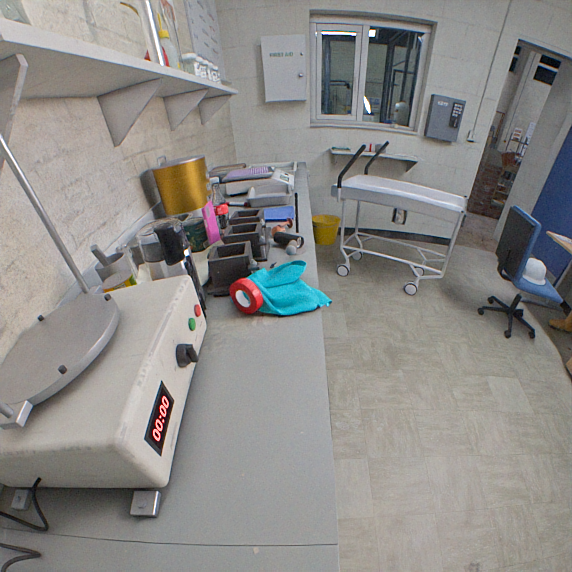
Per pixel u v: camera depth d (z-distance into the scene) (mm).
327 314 1898
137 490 371
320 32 950
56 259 445
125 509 358
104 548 333
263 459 391
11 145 243
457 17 761
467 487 1322
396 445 1427
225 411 427
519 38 784
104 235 588
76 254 504
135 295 372
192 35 628
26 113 240
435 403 1547
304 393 440
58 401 278
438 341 1789
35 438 255
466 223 3132
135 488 372
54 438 254
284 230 729
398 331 1823
